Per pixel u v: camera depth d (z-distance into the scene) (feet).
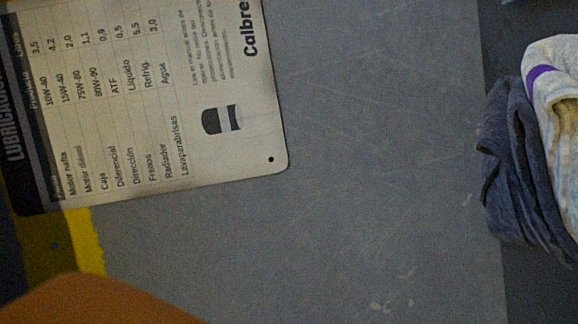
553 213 1.162
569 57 1.006
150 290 1.914
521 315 1.772
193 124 1.782
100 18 1.711
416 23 1.725
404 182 1.833
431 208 1.852
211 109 1.772
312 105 1.779
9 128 1.784
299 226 1.865
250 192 1.840
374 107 1.780
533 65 1.103
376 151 1.811
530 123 1.120
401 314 1.934
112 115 1.775
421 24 1.726
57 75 1.748
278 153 1.802
